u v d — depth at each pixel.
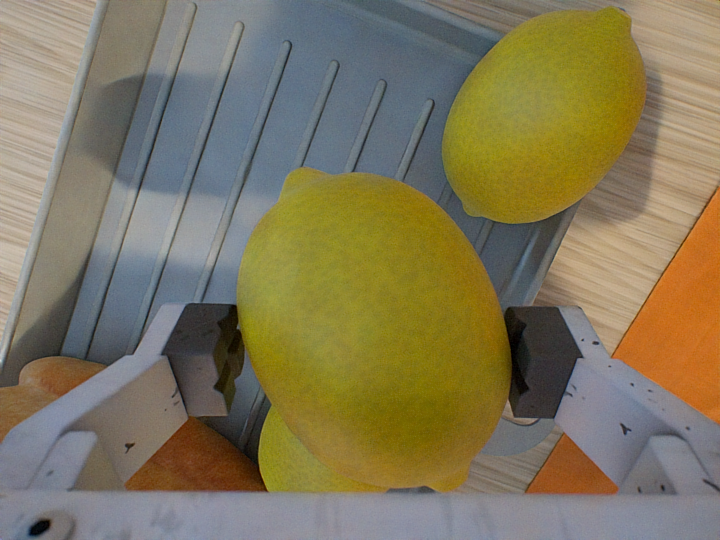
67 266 0.192
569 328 0.091
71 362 0.177
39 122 0.198
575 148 0.127
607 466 0.085
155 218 0.194
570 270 0.193
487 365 0.082
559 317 0.094
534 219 0.151
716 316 0.190
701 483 0.064
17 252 0.206
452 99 0.180
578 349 0.086
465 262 0.086
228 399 0.095
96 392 0.076
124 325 0.201
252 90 0.184
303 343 0.078
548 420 0.176
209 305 0.096
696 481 0.064
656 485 0.067
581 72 0.119
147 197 0.193
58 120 0.197
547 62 0.121
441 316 0.078
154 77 0.186
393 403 0.076
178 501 0.054
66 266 0.192
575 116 0.122
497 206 0.146
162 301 0.199
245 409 0.204
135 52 0.180
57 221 0.183
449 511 0.053
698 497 0.056
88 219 0.191
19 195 0.203
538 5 0.179
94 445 0.068
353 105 0.183
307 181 0.099
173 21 0.182
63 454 0.066
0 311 0.211
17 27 0.193
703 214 0.185
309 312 0.078
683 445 0.068
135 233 0.195
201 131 0.186
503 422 0.177
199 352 0.085
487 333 0.083
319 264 0.079
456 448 0.082
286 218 0.086
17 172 0.201
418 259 0.080
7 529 0.051
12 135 0.199
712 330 0.191
